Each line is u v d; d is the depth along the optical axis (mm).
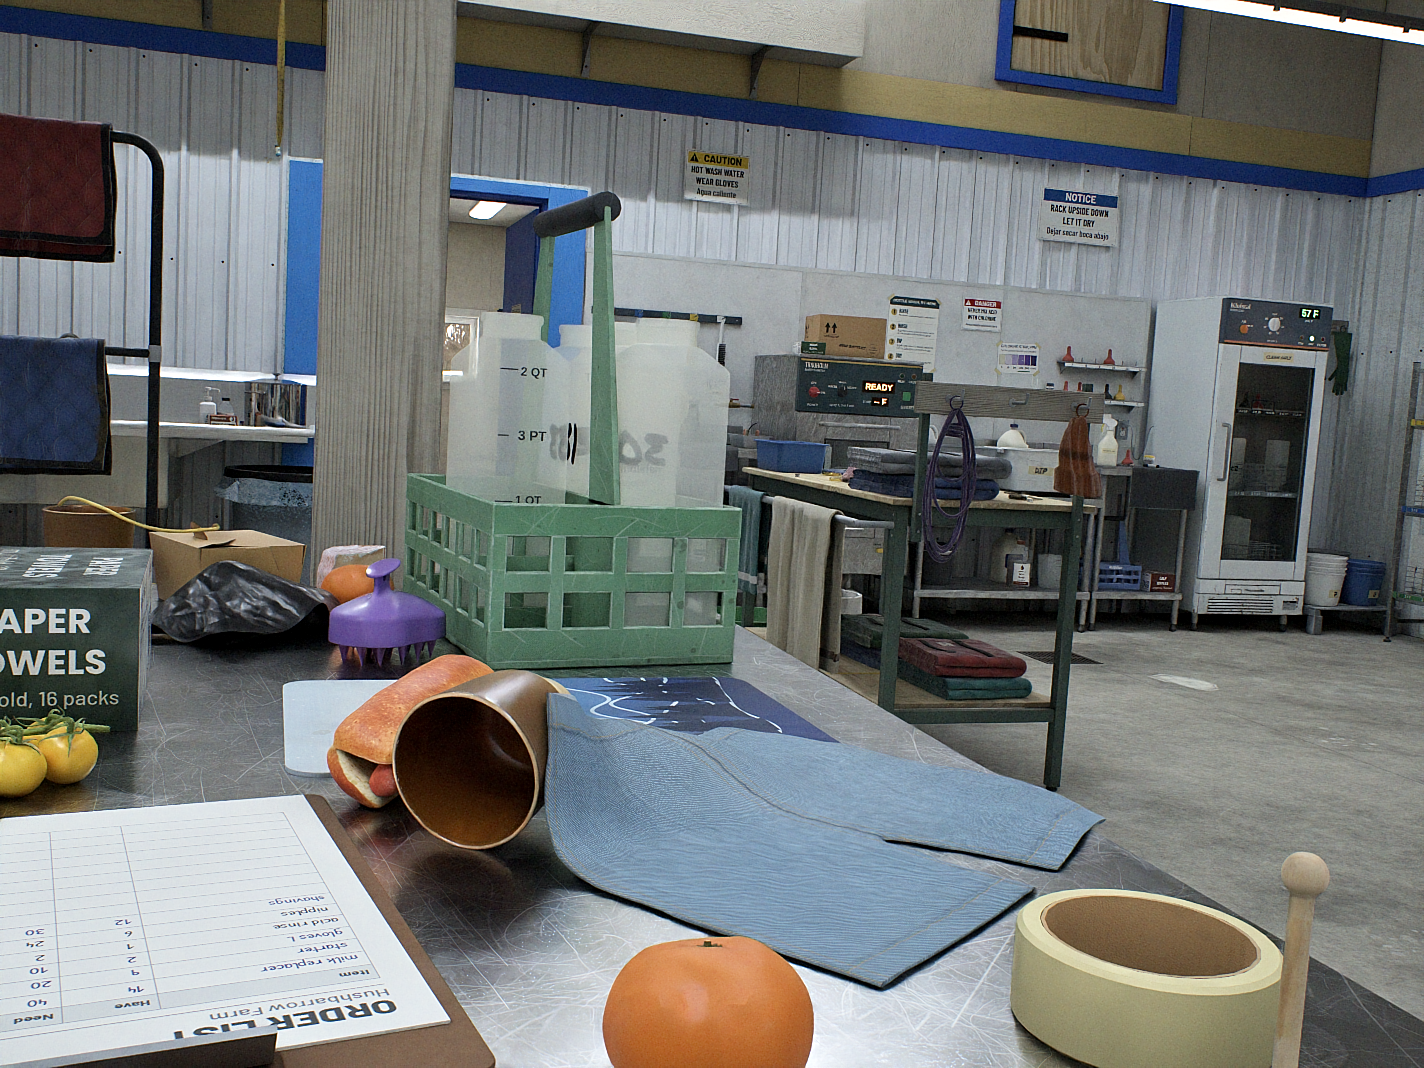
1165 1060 460
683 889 613
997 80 7487
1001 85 7500
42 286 6269
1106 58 7659
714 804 728
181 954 511
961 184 7517
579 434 1316
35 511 6368
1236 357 7351
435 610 1104
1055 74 7580
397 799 730
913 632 4487
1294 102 8044
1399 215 8028
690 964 421
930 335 7532
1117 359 7886
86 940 518
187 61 6324
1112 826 3791
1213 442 7373
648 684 1047
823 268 7341
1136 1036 462
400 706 723
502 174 6806
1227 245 8043
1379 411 8134
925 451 3809
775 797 752
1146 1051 462
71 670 818
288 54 6426
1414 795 4315
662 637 1136
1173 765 4518
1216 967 524
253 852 624
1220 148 7929
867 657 4528
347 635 1051
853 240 7353
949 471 3920
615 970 530
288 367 6583
